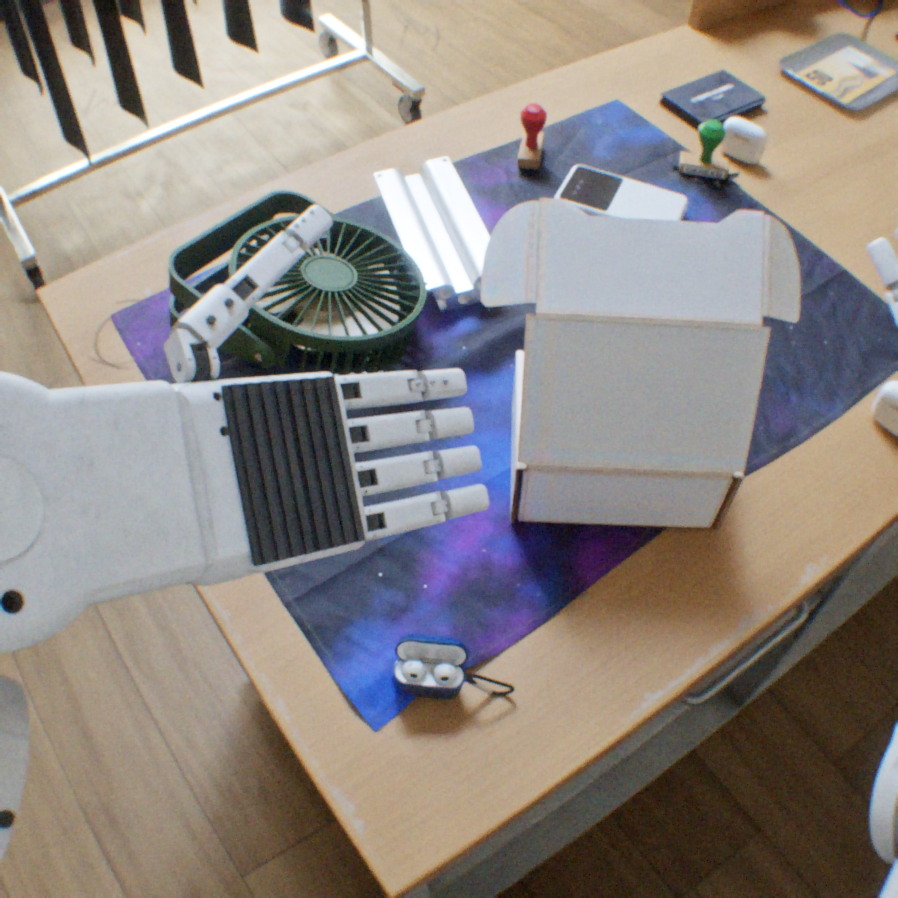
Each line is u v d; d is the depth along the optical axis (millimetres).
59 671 1592
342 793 560
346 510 378
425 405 732
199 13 2969
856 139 961
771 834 1417
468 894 1286
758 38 1088
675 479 615
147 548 269
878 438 717
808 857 1391
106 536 260
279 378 373
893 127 980
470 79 2669
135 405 273
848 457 707
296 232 415
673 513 653
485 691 593
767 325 788
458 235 805
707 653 613
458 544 664
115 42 1785
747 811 1442
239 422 347
